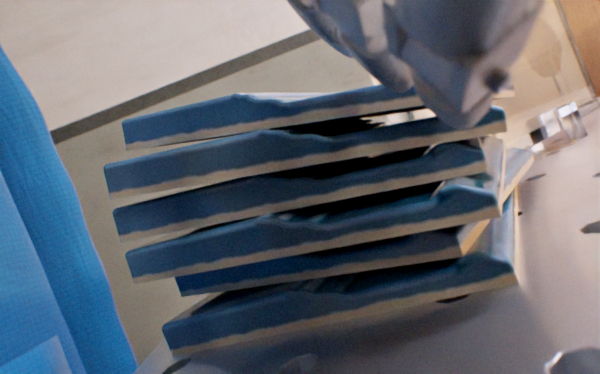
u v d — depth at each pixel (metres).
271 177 0.140
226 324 0.161
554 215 0.152
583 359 0.074
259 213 0.145
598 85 0.760
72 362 0.365
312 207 0.151
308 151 0.131
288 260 0.154
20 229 0.361
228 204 0.149
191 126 0.161
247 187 0.144
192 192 0.154
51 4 0.682
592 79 0.759
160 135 0.172
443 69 0.051
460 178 0.116
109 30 0.689
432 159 0.120
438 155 0.119
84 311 0.376
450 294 0.118
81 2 0.686
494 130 0.112
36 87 0.680
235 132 0.149
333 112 0.125
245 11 0.707
